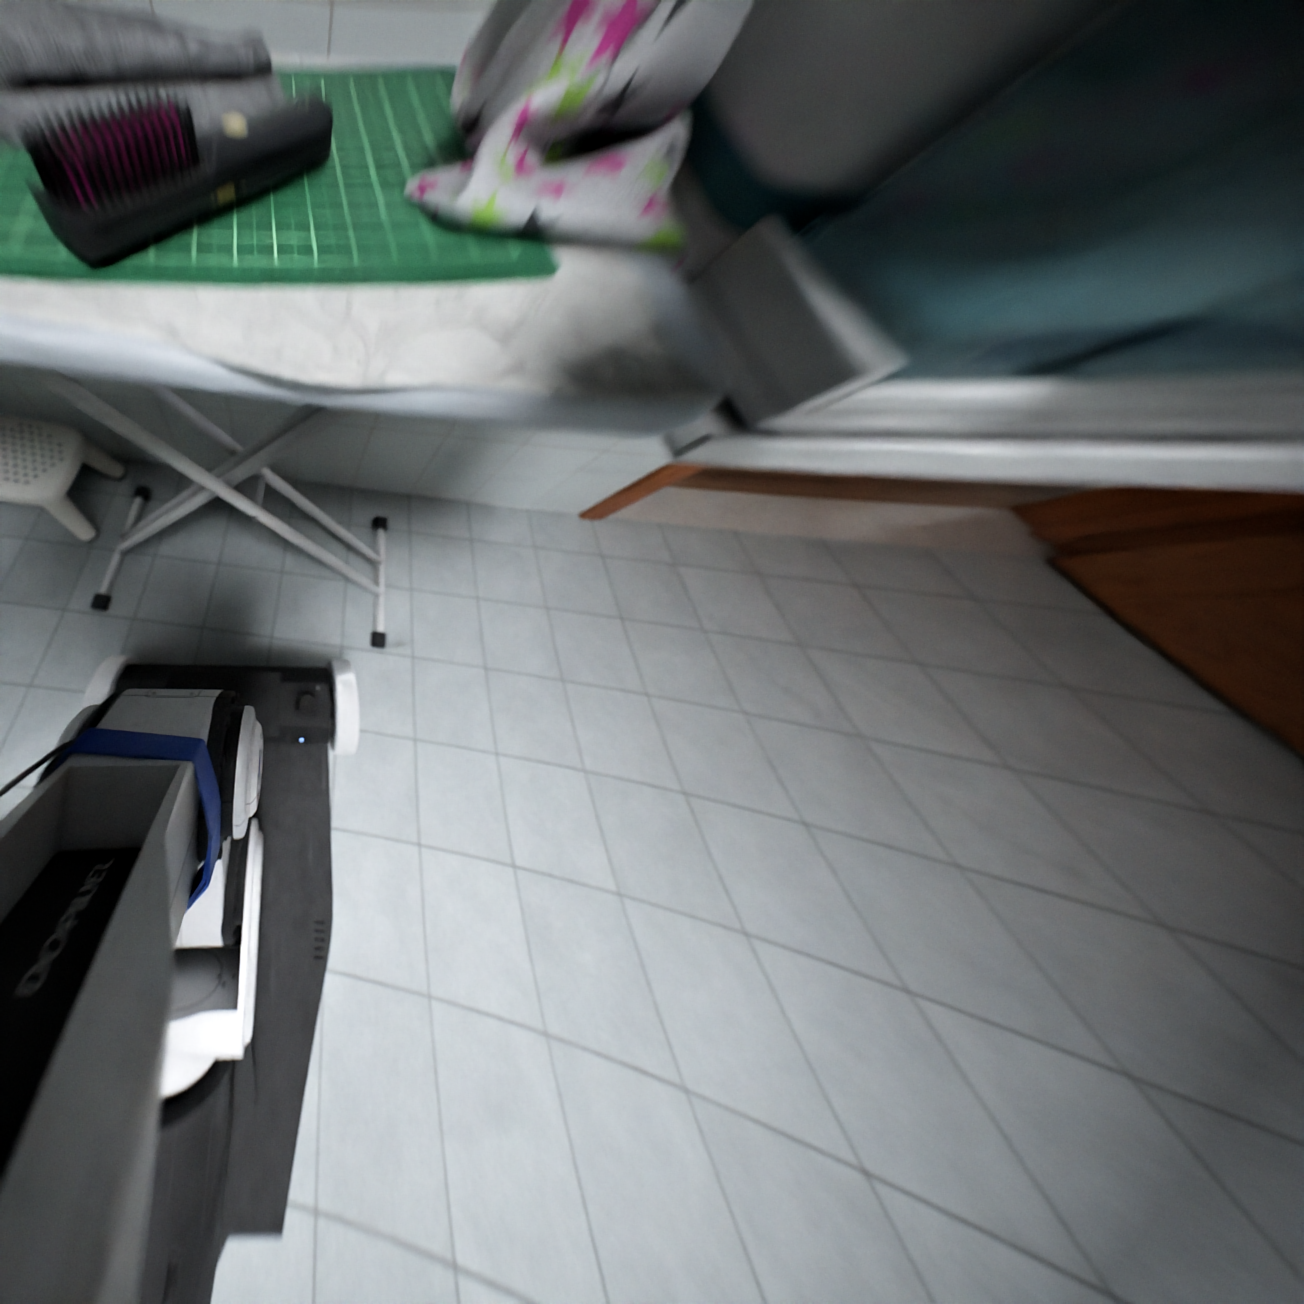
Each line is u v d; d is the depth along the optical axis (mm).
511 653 992
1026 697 1003
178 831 244
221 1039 469
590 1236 653
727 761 905
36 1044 177
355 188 261
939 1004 778
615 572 1107
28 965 204
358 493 1213
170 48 293
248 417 981
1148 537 1103
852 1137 712
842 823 872
